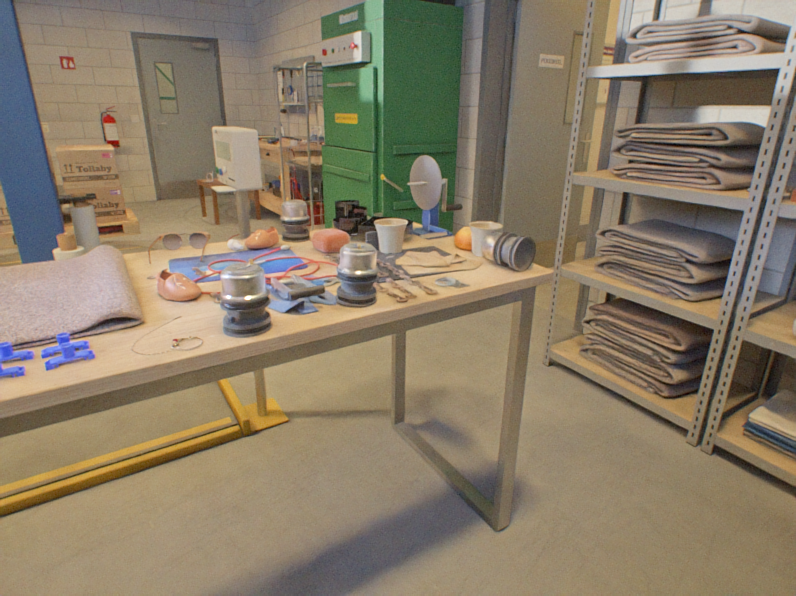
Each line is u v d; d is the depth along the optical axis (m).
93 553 1.468
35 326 0.865
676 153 1.905
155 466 1.825
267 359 0.930
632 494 1.718
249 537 1.529
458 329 2.989
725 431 1.901
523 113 3.470
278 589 1.365
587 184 2.174
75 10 5.850
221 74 6.889
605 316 2.288
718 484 1.769
